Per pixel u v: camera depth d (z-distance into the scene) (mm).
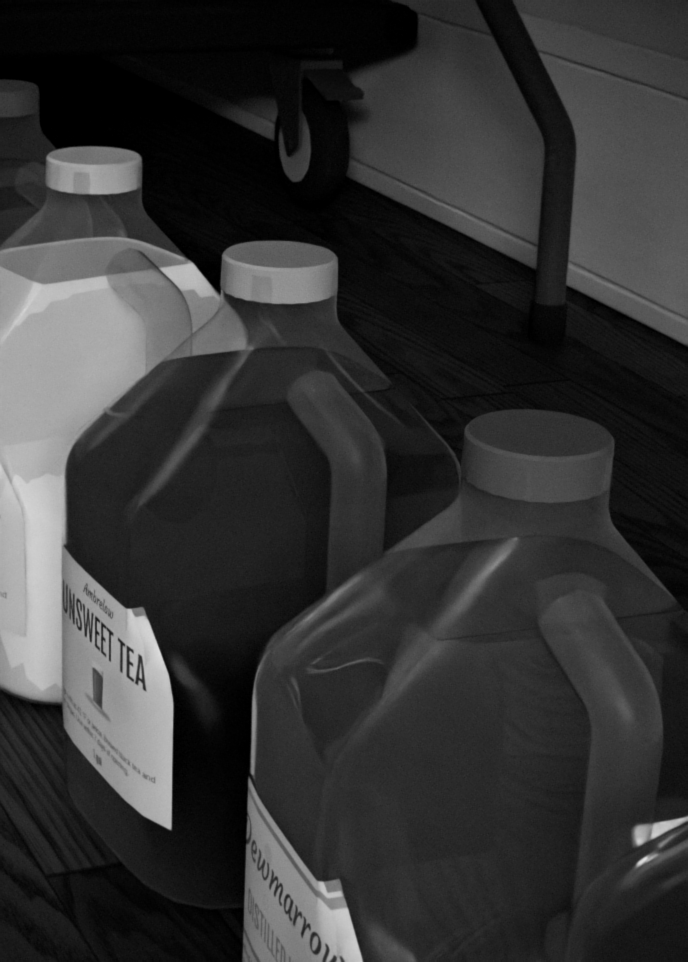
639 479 1338
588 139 1733
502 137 1865
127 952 803
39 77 2674
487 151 1892
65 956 797
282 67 1996
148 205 2003
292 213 1996
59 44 1800
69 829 890
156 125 2389
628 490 1318
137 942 810
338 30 1907
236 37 1867
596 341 1632
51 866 860
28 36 1785
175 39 1843
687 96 1601
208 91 2498
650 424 1445
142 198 2030
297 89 1969
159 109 2486
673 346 1630
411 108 2019
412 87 2013
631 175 1680
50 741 966
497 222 1891
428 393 1487
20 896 837
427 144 1998
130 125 2383
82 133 2329
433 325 1652
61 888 845
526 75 1535
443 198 1980
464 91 1919
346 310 1681
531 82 1539
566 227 1593
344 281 1766
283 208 2014
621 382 1534
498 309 1706
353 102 2135
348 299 1713
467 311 1696
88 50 1813
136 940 811
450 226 1966
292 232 1923
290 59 1977
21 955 796
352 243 1894
